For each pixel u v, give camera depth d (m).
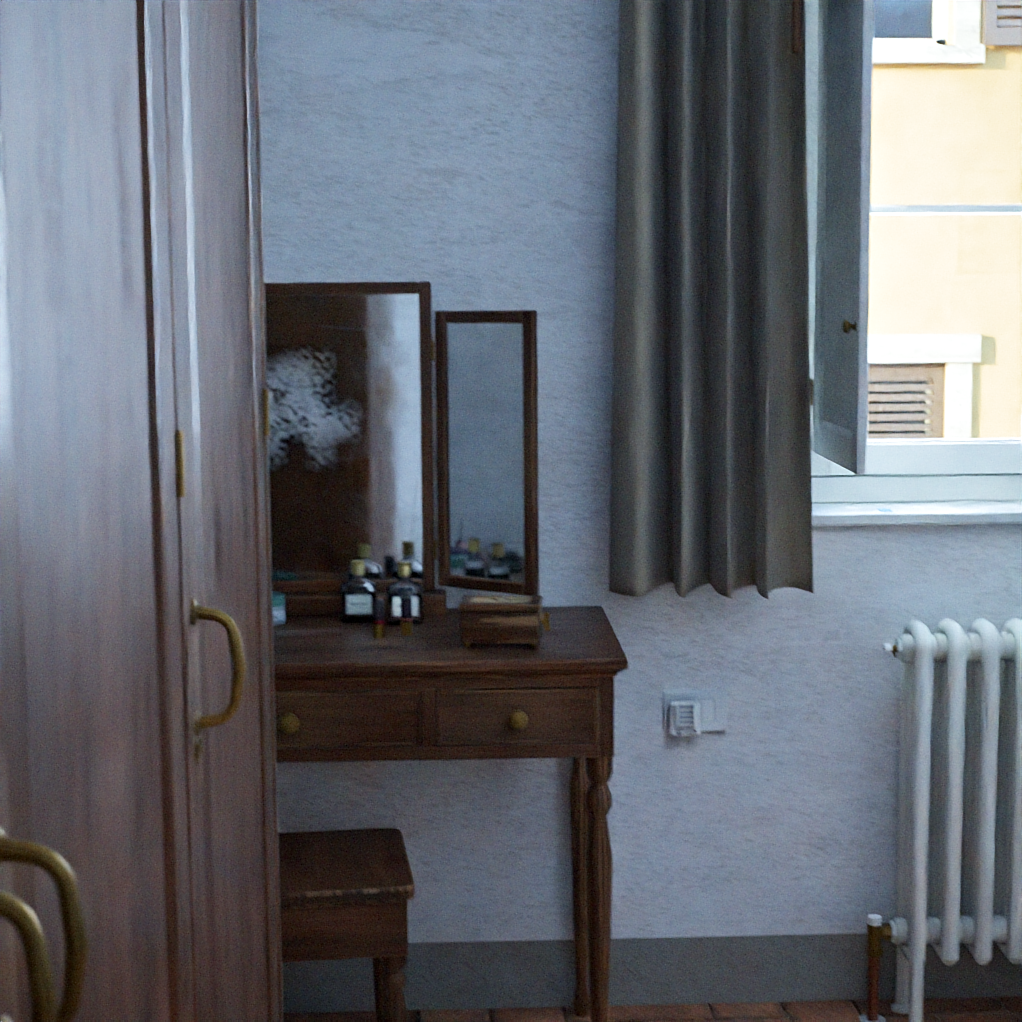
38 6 0.888
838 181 2.996
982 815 3.066
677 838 3.210
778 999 3.254
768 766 3.200
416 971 3.222
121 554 1.093
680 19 2.867
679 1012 3.211
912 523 3.127
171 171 1.288
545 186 3.059
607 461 3.121
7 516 0.826
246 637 1.732
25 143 0.859
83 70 0.996
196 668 1.391
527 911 3.216
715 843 3.214
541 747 2.703
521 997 3.235
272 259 3.057
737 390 3.023
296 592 3.085
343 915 2.538
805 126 2.928
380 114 3.034
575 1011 3.194
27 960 0.716
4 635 0.824
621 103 2.926
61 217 0.936
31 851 0.776
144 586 1.172
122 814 1.085
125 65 1.125
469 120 3.041
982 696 3.046
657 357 3.022
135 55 1.160
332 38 3.015
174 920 1.280
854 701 3.191
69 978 0.782
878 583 3.166
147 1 1.205
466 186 3.054
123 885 1.085
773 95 2.955
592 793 2.723
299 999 3.220
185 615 1.329
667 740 3.187
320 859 2.663
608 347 3.097
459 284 3.074
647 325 2.944
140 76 1.204
